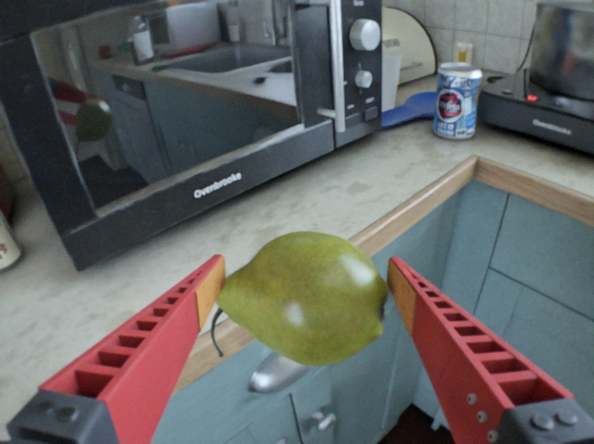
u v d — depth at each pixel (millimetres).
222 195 428
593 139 462
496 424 67
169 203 384
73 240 324
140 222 369
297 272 156
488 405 72
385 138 588
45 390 66
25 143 261
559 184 432
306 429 535
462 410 85
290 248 164
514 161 492
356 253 167
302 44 416
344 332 156
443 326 104
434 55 917
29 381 247
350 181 477
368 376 637
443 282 707
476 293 651
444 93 535
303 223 407
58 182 294
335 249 162
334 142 527
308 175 500
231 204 454
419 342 126
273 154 456
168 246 391
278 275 159
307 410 505
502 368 86
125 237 363
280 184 486
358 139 592
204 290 142
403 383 798
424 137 581
